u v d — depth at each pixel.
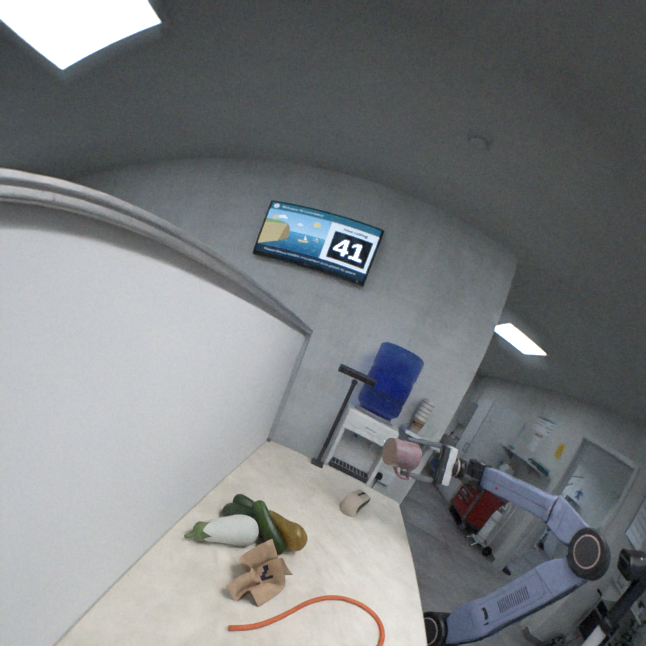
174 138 0.704
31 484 0.253
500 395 3.833
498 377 3.902
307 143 0.634
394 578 0.825
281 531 0.744
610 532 1.248
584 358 1.054
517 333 1.748
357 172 0.798
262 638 0.544
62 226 0.122
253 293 0.459
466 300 1.106
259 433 1.171
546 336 1.353
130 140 0.673
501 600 0.622
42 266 0.136
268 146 0.749
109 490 0.395
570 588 0.424
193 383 0.467
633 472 0.953
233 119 0.488
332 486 1.202
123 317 0.248
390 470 1.877
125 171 1.110
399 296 1.277
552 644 1.828
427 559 2.508
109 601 0.506
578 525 0.418
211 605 0.570
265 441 1.377
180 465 0.592
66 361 0.219
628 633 1.140
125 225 0.163
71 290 0.175
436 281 1.125
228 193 1.170
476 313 1.121
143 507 0.523
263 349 0.701
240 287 0.418
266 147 0.764
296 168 0.930
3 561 0.253
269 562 0.662
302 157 0.806
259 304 0.525
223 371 0.552
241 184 1.104
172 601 0.550
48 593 0.351
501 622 0.607
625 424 1.018
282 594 0.648
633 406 0.757
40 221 0.104
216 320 0.417
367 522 1.050
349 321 1.478
